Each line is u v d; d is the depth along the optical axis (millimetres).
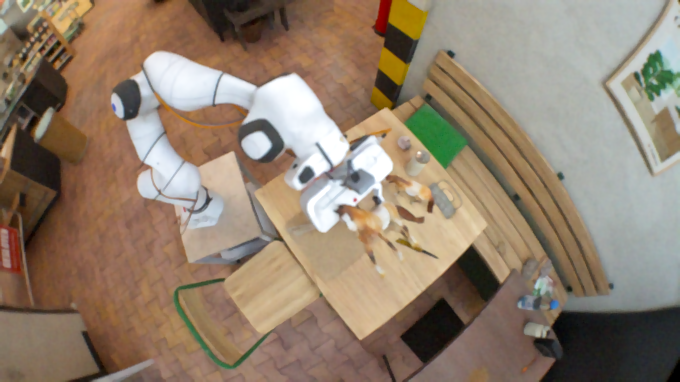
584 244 739
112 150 1833
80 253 1471
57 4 3221
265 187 908
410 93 1528
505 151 1050
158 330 1309
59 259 1423
